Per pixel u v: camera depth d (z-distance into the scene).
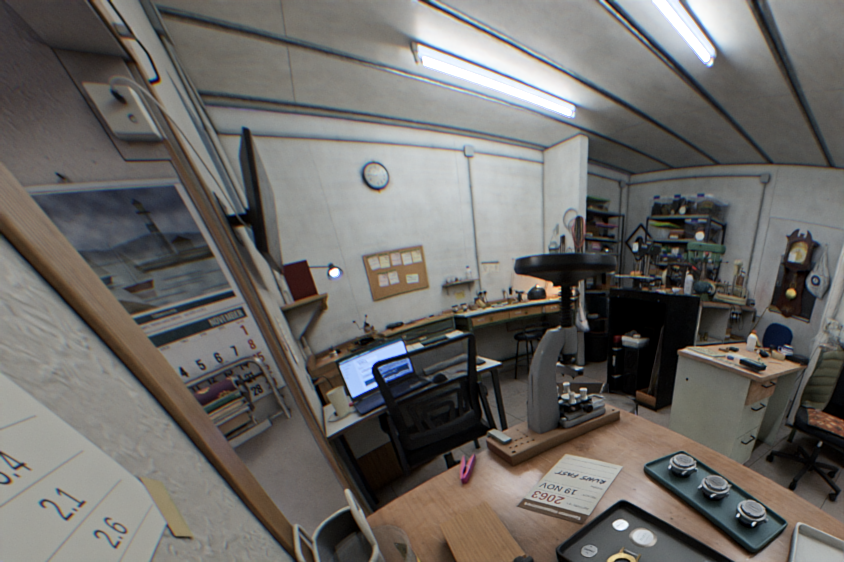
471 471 0.457
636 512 0.409
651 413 2.585
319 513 0.919
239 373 0.429
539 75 0.656
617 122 1.171
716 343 2.716
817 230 1.811
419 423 1.130
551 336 0.404
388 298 1.771
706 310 2.533
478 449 2.070
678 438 0.565
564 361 0.458
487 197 1.670
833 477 2.174
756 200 1.901
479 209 1.721
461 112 0.841
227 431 0.428
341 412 0.921
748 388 1.410
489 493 0.427
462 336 0.965
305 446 0.746
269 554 0.184
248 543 0.153
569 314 0.398
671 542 0.382
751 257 2.415
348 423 0.899
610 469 0.479
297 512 0.828
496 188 1.647
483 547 0.324
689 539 0.378
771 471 2.134
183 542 0.080
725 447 1.728
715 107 0.912
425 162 1.106
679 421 1.833
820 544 0.405
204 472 0.114
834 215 1.607
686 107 0.949
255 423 0.512
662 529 0.395
